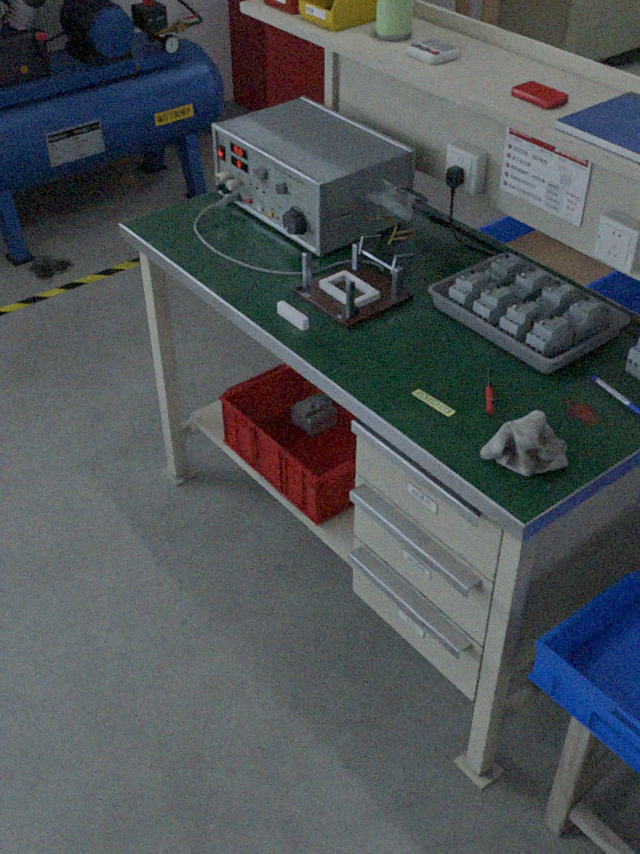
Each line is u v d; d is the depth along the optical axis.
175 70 3.615
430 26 1.961
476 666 1.804
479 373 1.763
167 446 2.597
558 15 4.546
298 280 2.006
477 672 1.810
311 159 2.048
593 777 1.865
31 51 3.273
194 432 2.605
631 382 1.743
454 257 2.076
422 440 1.622
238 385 2.403
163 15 3.553
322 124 2.186
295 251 2.095
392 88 2.172
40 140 3.361
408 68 1.784
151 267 2.235
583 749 1.697
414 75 1.760
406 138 2.202
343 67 2.274
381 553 1.915
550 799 1.851
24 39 3.239
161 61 3.550
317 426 2.460
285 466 2.245
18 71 3.279
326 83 2.323
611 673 1.652
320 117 2.215
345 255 2.082
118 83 3.503
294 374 2.483
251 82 4.226
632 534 1.944
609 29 4.736
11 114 3.305
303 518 2.265
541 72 1.769
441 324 1.883
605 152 1.512
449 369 1.773
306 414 2.432
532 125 1.593
